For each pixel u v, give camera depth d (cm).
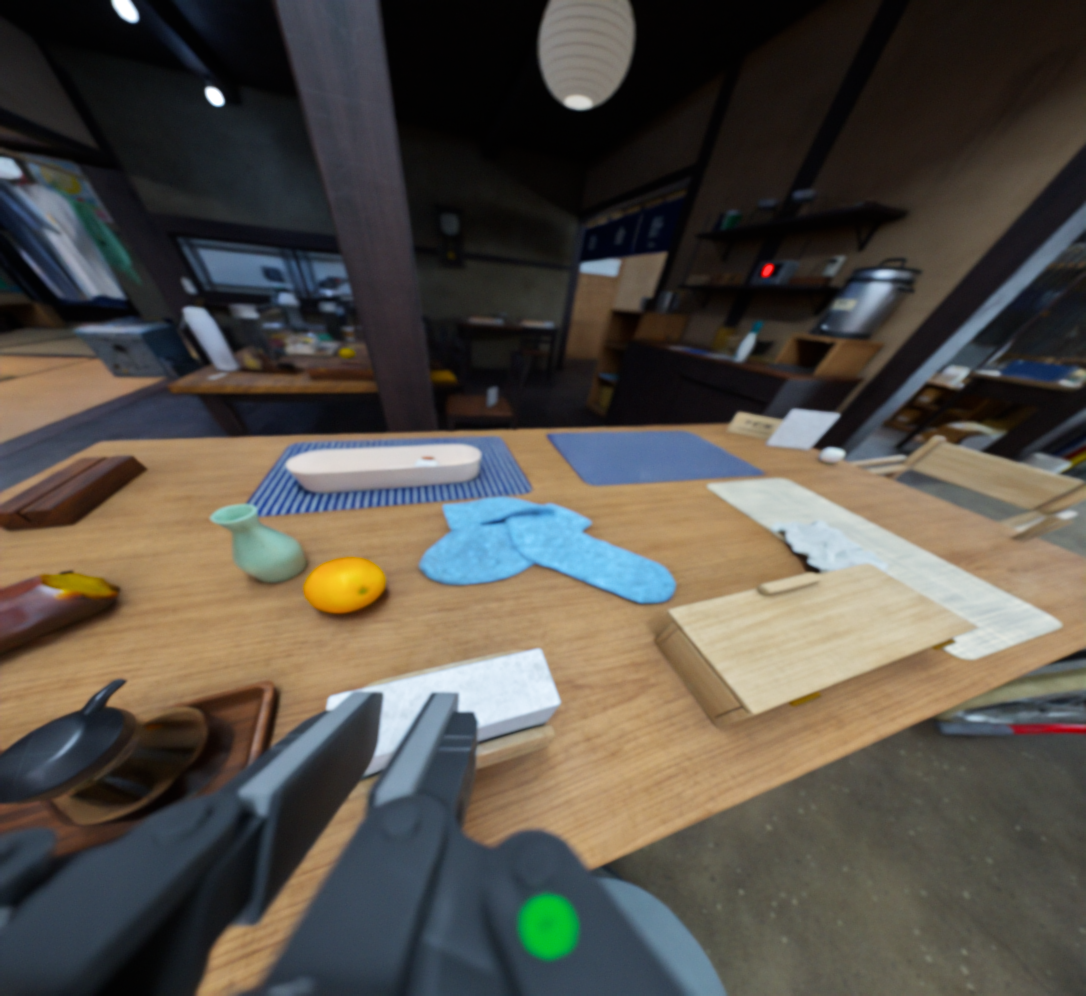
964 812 70.0
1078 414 199.2
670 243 234.6
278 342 152.4
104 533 37.8
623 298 524.5
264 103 247.2
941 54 111.4
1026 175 99.9
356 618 30.9
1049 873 62.9
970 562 46.4
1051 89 94.2
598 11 118.4
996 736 83.9
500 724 15.8
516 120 229.9
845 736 25.4
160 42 201.6
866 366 142.4
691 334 229.7
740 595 30.6
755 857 61.6
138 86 229.1
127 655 26.3
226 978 14.7
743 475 65.3
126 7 146.4
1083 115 90.5
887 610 30.4
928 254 120.9
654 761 23.0
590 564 38.4
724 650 25.4
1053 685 58.8
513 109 216.7
